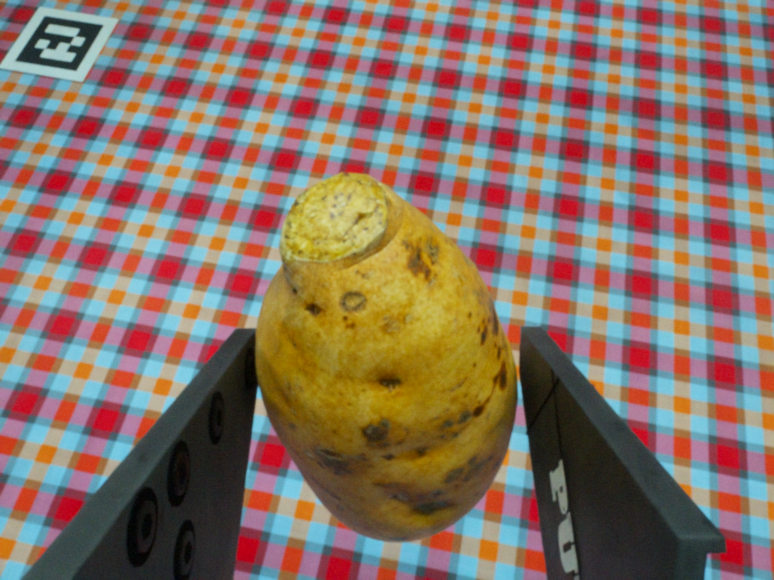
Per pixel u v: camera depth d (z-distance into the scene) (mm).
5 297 355
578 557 90
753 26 453
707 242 371
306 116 415
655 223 377
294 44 444
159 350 340
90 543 58
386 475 112
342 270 90
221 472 101
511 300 354
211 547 95
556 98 422
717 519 301
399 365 95
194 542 86
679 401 328
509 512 303
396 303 91
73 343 342
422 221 98
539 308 352
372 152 401
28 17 457
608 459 78
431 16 457
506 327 347
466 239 372
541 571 291
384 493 116
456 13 459
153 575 72
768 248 369
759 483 309
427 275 93
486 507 304
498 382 111
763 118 414
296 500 305
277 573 291
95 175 393
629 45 444
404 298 91
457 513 127
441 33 449
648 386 331
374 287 90
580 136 407
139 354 339
